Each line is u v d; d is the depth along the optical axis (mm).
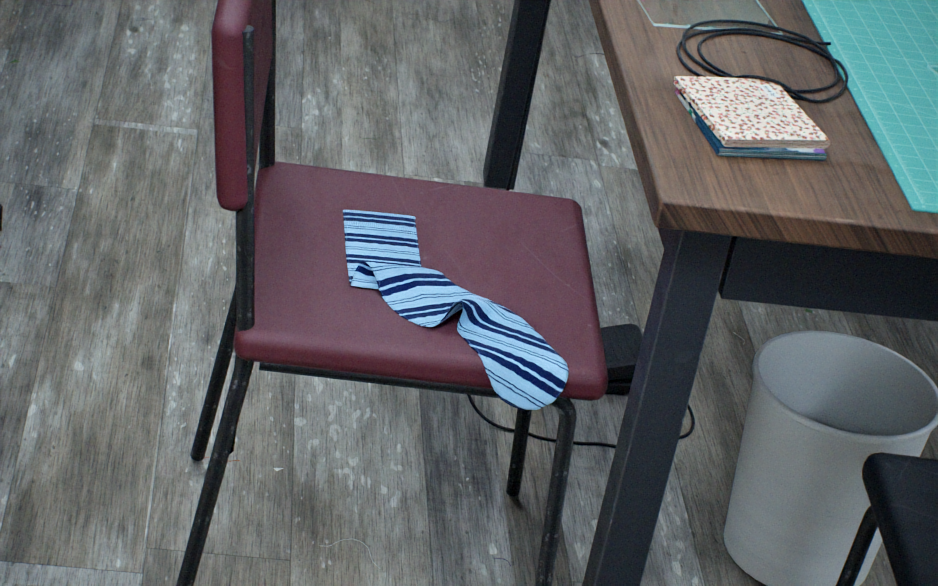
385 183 2382
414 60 3844
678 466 2788
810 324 3196
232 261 3079
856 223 1833
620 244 3328
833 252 1899
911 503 1971
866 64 2161
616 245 3323
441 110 3668
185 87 3582
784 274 1909
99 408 2688
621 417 2873
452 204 2363
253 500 2567
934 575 1873
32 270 2964
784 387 2637
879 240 1843
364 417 2770
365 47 3860
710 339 3105
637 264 3277
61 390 2710
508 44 3138
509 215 2362
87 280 2964
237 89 1908
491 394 2107
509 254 2280
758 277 1909
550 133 3657
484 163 3271
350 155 3453
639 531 2046
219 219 3186
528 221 2357
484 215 2352
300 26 3898
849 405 2653
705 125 1939
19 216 3095
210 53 3725
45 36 3676
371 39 3898
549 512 2189
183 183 3271
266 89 2199
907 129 2026
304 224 2265
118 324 2874
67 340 2817
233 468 2619
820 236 1837
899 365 2593
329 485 2621
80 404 2689
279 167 2375
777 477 2493
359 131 3539
